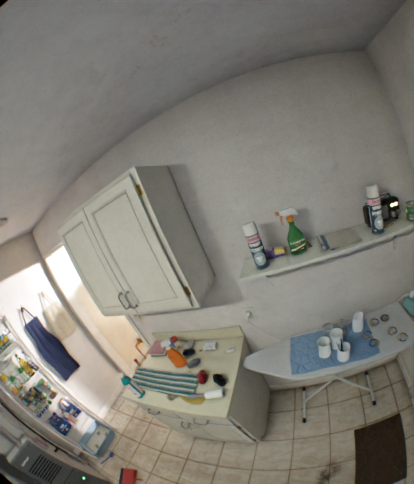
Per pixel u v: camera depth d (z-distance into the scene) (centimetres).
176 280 84.7
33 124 39.4
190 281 89.0
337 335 90.7
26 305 133.7
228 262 112.2
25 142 44.2
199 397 86.2
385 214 71.0
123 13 19.1
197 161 96.1
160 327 149.0
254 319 122.2
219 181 97.3
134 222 80.3
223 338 133.7
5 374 66.6
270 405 134.5
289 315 115.6
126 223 81.6
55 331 154.0
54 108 40.5
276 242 101.4
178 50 43.9
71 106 45.9
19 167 54.6
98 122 67.7
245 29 39.2
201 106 85.0
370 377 109.3
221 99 81.6
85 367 171.3
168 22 28.7
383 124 64.0
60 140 61.5
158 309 94.7
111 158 106.4
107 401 170.7
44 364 124.5
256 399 114.6
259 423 104.4
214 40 43.2
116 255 89.9
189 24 32.0
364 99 62.4
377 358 66.1
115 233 85.2
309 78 66.9
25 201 89.3
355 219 86.2
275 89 73.7
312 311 110.8
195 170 98.0
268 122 81.1
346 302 103.0
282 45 51.5
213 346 124.6
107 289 101.8
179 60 50.1
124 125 84.0
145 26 27.3
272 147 85.2
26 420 61.1
